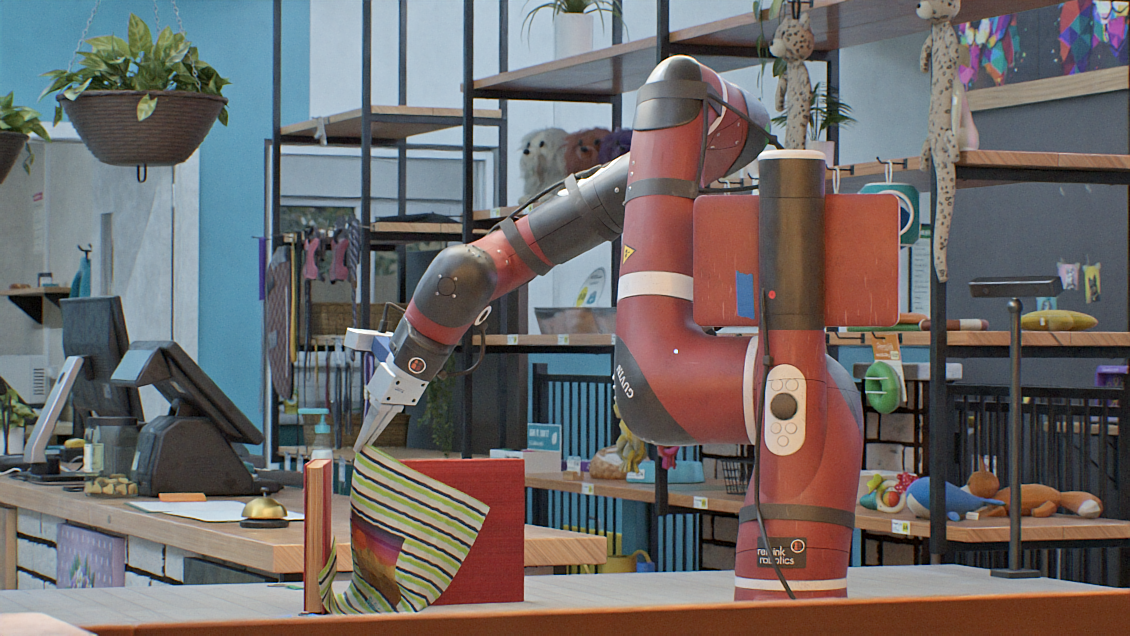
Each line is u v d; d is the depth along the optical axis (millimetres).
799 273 3400
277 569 4462
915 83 12309
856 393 3479
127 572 5501
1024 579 4544
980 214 10841
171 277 11505
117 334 6450
